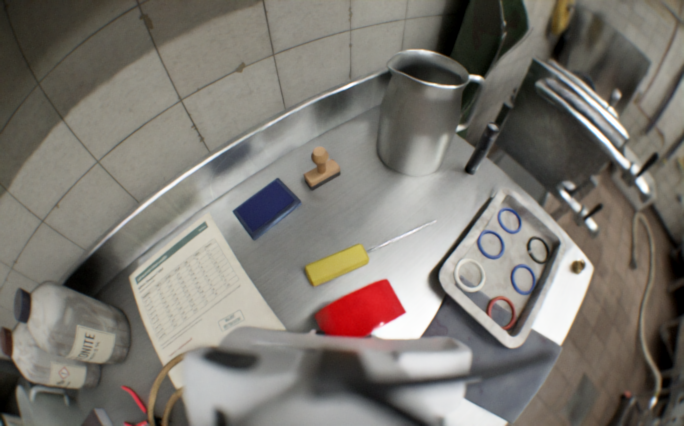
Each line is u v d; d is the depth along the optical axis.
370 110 0.533
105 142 0.226
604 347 0.853
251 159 0.415
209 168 0.364
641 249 1.149
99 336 0.218
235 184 0.429
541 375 0.243
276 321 0.318
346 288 0.342
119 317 0.283
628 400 0.502
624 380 0.656
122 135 0.241
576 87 0.526
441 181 0.431
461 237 0.376
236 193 0.427
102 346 0.219
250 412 0.077
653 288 0.937
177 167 0.346
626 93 0.881
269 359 0.106
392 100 0.345
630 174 0.415
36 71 0.087
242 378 0.084
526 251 0.350
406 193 0.419
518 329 0.272
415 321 0.315
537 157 0.831
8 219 0.122
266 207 0.393
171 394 0.251
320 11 0.307
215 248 0.373
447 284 0.309
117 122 0.224
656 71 0.649
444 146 0.378
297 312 0.326
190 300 0.329
